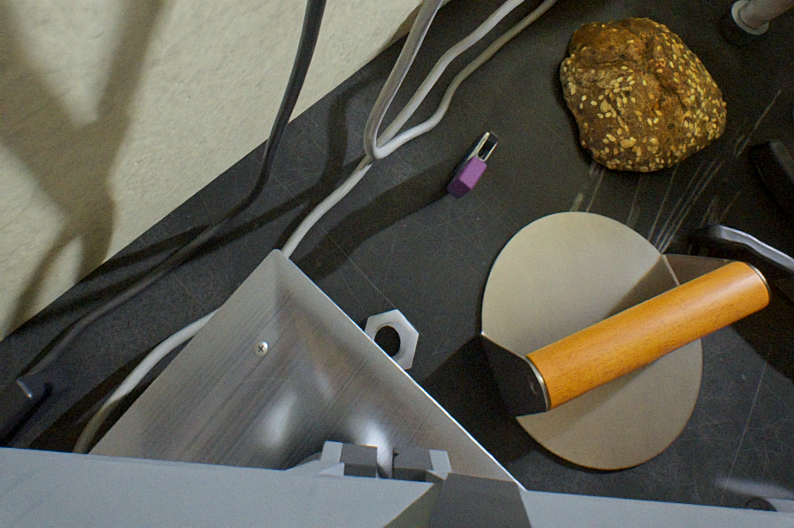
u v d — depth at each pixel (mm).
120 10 172
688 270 372
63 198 242
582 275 379
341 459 150
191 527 96
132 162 264
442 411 259
